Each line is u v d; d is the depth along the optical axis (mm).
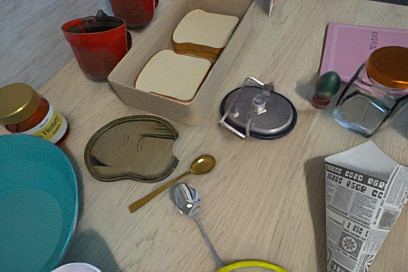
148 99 382
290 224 314
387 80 286
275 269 285
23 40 449
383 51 306
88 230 333
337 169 290
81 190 364
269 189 339
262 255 299
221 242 311
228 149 375
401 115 377
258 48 479
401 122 371
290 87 424
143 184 360
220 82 437
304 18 511
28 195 362
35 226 338
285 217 319
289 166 353
